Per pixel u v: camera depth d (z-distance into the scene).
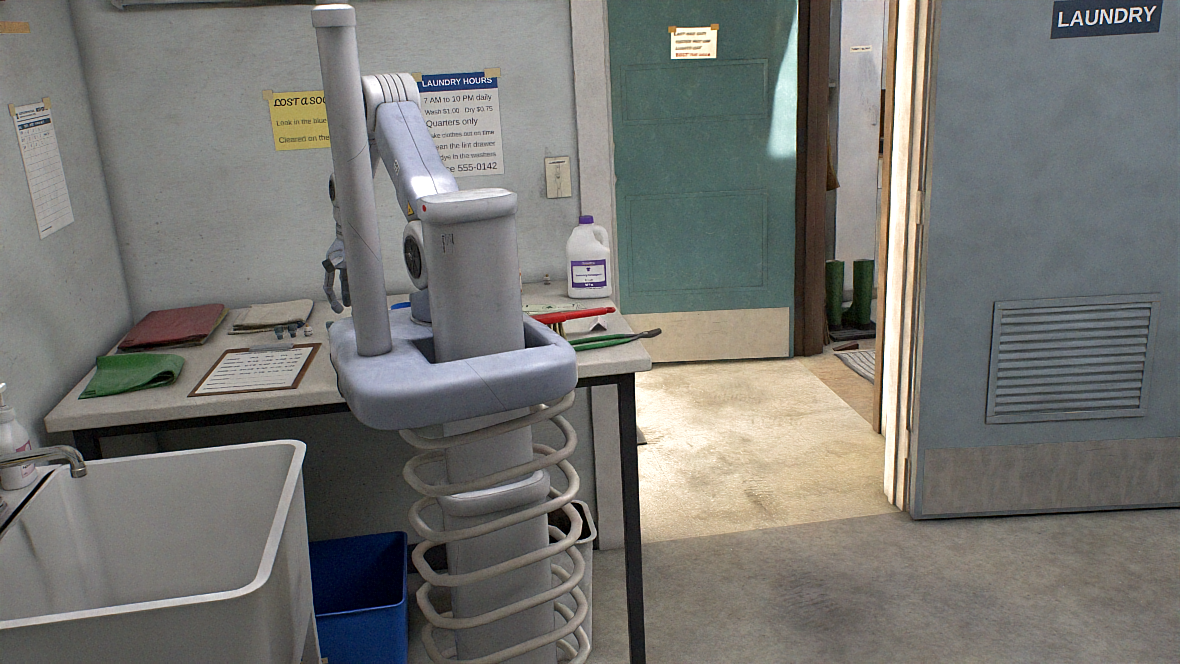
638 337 2.339
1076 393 3.142
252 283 2.787
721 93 4.461
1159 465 3.220
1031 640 2.647
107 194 2.651
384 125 1.653
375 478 3.012
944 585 2.911
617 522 3.172
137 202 2.678
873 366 4.681
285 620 1.672
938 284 3.027
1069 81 2.856
